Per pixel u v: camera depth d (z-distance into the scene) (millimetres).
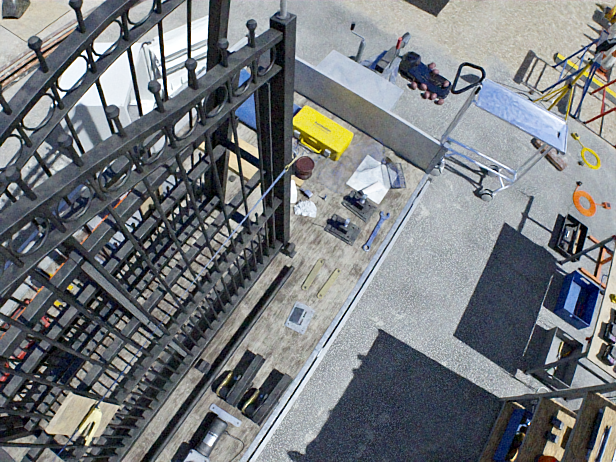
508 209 3637
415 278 3221
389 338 2996
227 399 2040
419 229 3405
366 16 4437
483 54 4500
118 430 1960
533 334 3174
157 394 1981
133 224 1731
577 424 1952
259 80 1229
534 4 5246
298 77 2903
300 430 2648
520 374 3021
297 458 2570
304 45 4085
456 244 3402
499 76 4384
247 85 1196
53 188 736
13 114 749
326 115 2980
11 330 926
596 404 2006
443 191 3599
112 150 823
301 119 2779
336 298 2436
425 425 2772
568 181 3912
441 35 4512
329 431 2671
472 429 2801
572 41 5030
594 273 3512
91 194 854
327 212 2658
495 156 3870
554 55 4785
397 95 2977
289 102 1444
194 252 1652
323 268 2500
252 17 4160
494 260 3397
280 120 1505
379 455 2648
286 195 1978
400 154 2932
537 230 3596
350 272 2516
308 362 2262
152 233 2398
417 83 4098
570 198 3824
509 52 4614
